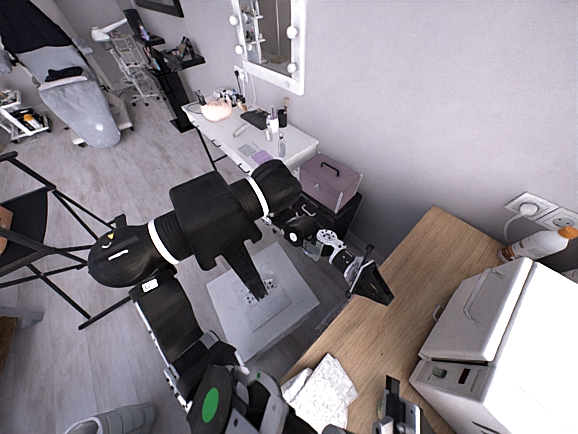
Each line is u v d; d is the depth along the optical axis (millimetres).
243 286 966
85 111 2402
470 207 787
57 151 2626
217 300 939
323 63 941
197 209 320
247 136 1311
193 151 2500
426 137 771
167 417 1026
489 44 529
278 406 169
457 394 351
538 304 384
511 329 361
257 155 1172
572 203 570
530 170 599
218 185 353
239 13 1140
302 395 475
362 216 1345
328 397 481
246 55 1303
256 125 1371
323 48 900
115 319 1326
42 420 1038
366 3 687
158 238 321
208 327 1274
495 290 438
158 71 2260
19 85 3149
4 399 1096
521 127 566
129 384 1114
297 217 616
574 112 485
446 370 414
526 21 468
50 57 2429
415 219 1022
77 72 2426
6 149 2709
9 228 942
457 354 396
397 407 211
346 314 612
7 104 2549
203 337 335
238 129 1295
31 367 1181
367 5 688
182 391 242
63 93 2335
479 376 339
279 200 391
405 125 807
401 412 207
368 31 728
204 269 402
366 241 1470
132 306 1373
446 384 386
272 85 1324
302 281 979
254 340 834
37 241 894
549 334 354
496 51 526
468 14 529
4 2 2055
